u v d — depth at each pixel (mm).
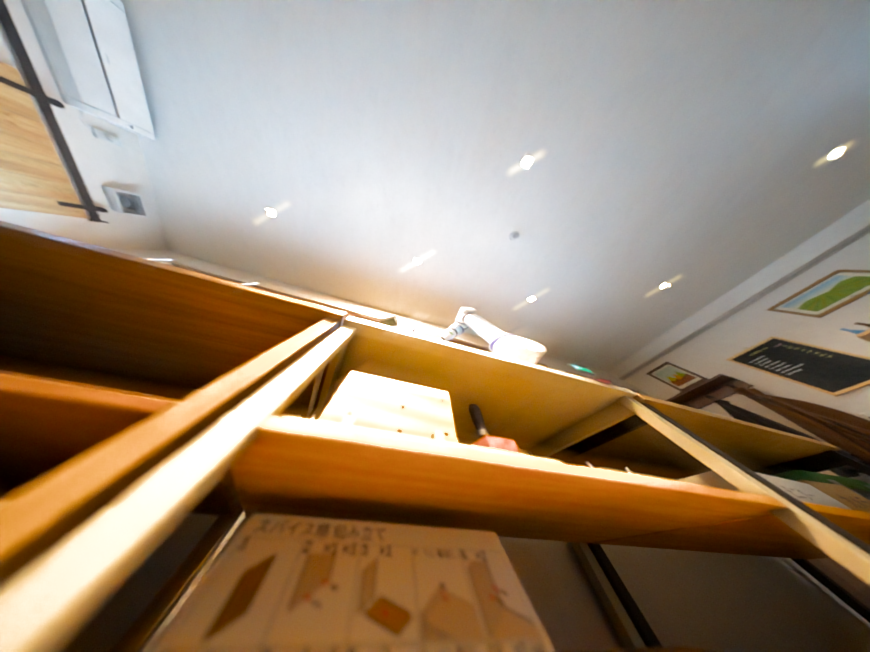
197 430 191
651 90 1289
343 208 1693
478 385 612
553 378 590
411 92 1301
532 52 1202
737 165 1508
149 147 1470
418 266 1987
